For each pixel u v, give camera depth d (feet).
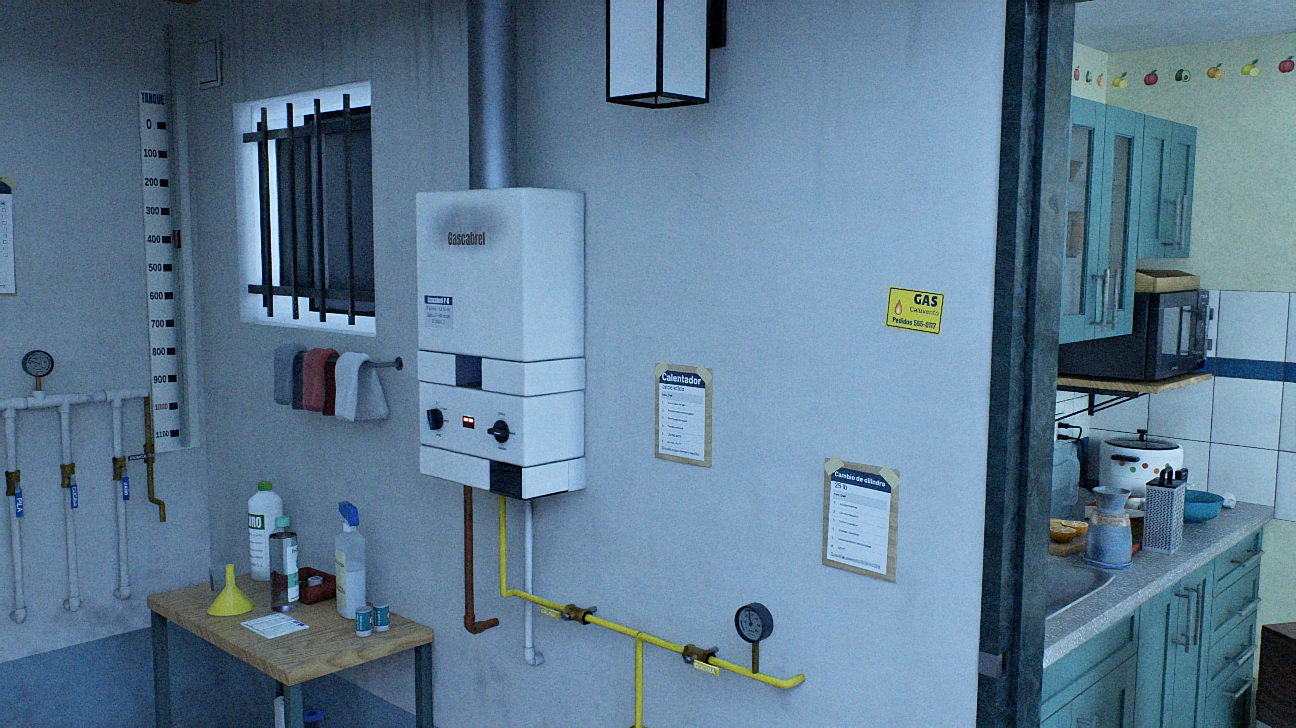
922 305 5.099
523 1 6.851
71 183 9.389
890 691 5.384
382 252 8.141
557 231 6.449
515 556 7.330
